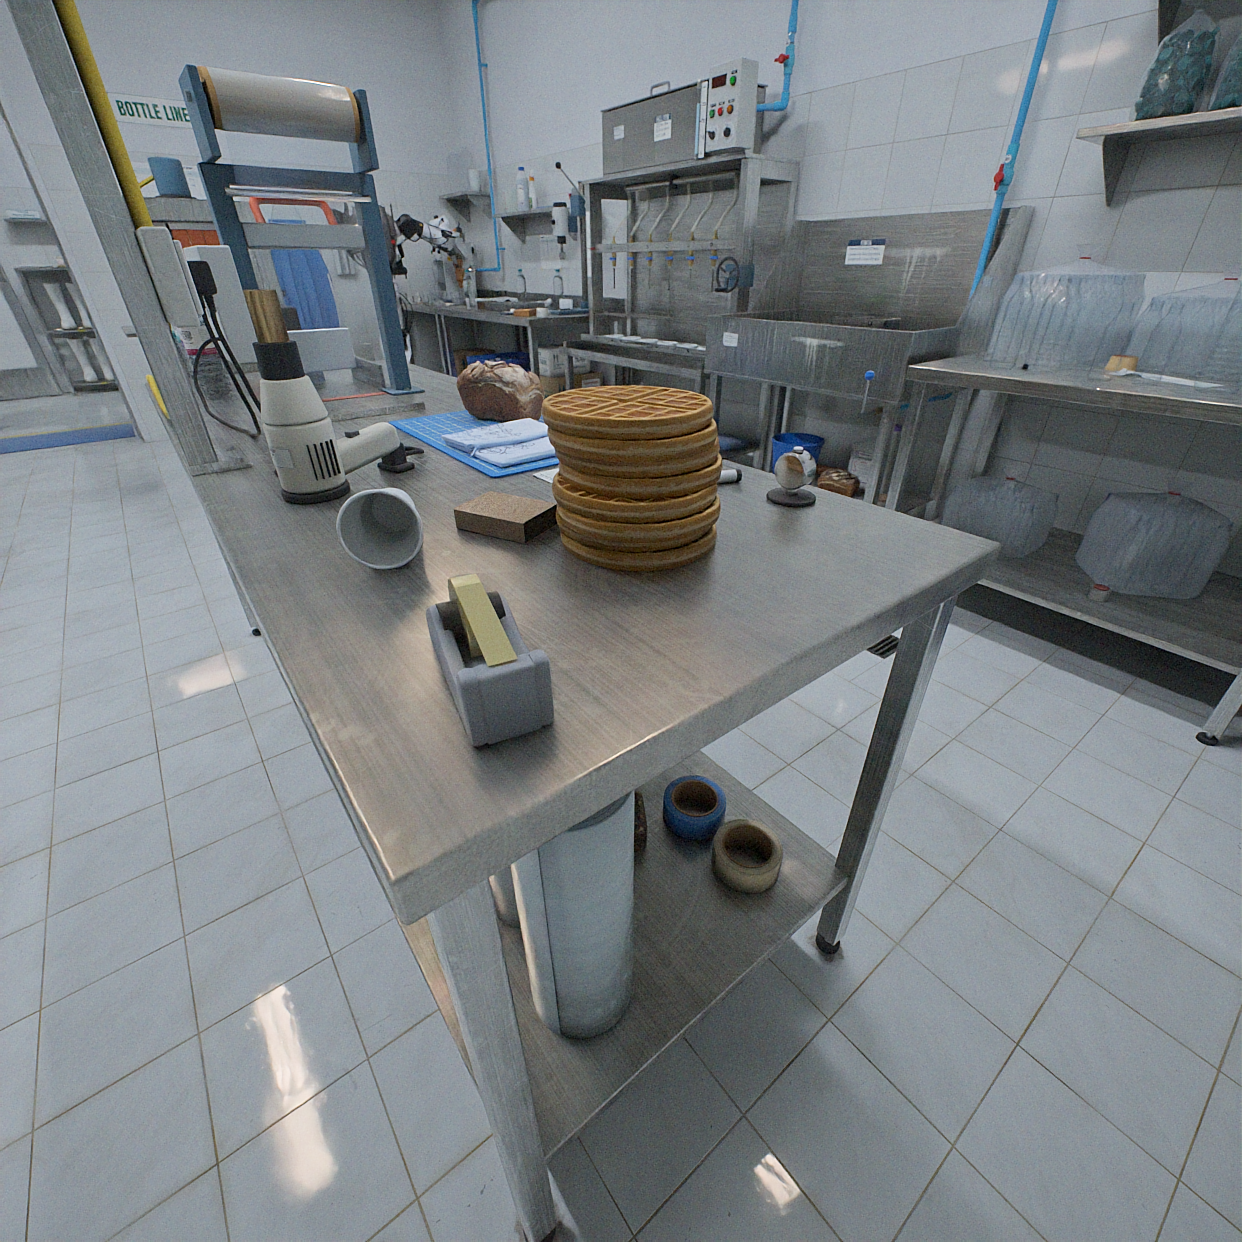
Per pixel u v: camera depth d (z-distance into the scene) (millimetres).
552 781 360
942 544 656
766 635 499
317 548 657
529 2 3478
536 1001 755
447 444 1011
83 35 688
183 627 2042
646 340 3203
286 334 709
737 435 3299
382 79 4140
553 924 627
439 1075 911
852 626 512
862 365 1988
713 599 552
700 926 884
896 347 1882
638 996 800
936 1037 952
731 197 2802
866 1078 905
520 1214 680
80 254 3606
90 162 722
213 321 826
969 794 1384
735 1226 767
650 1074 911
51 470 3617
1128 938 1088
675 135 2587
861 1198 789
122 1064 926
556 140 3677
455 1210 781
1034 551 2011
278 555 641
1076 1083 897
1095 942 1082
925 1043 944
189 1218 776
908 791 1393
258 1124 861
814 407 2862
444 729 400
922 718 1614
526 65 3671
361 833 347
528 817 345
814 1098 883
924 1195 791
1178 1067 914
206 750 1524
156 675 1804
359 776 364
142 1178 810
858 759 1483
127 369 3947
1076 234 1911
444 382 1565
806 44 2364
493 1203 787
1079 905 1144
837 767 1460
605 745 386
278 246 1196
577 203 3406
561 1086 713
